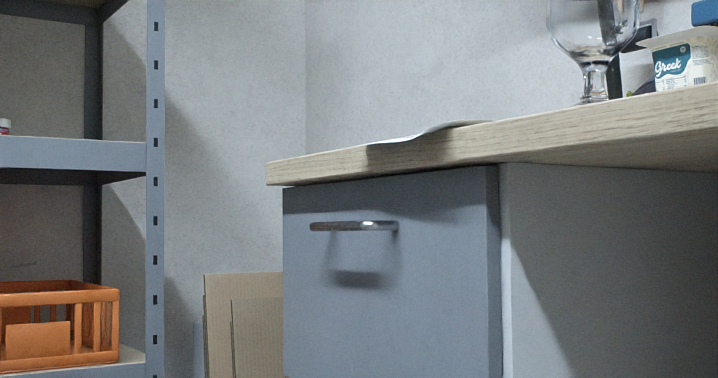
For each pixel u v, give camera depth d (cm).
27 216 187.4
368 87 201.2
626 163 76.9
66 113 193.3
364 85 202.9
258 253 219.2
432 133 76.4
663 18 127.6
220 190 214.0
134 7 203.7
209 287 151.4
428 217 80.7
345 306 94.0
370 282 89.5
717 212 90.9
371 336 89.1
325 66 220.1
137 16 204.0
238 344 139.3
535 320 74.7
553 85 147.5
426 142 77.1
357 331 91.6
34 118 189.3
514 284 73.5
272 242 221.6
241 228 216.8
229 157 215.9
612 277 80.8
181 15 210.4
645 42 61.5
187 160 209.4
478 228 74.1
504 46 159.0
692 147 62.3
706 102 51.7
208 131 213.0
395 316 85.2
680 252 86.9
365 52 202.8
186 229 208.3
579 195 78.7
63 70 193.4
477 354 73.9
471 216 75.0
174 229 206.6
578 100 142.3
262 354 141.3
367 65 201.8
